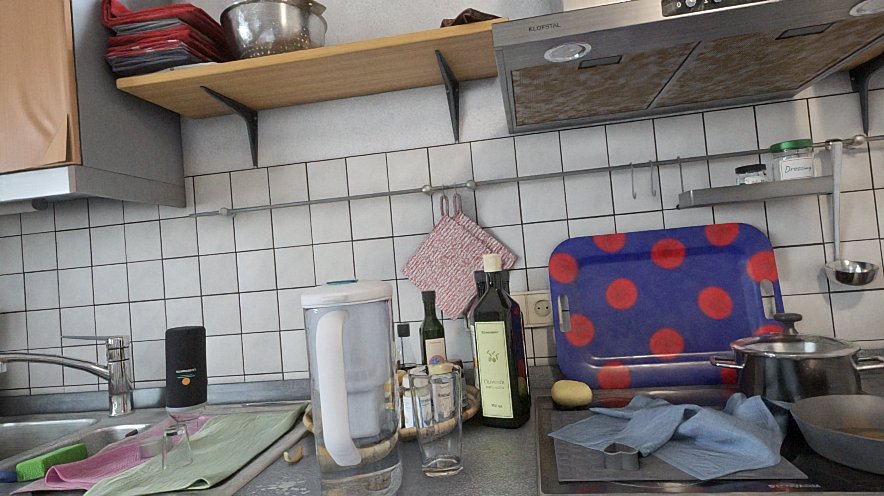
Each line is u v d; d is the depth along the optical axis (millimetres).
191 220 1306
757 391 843
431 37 965
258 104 1239
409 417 875
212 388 1272
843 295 1062
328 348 564
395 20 1237
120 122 1120
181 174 1301
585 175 1151
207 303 1293
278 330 1262
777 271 1083
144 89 1089
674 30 693
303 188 1259
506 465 727
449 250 1166
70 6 1029
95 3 1086
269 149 1282
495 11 1198
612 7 669
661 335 1092
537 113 1046
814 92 1085
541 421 892
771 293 1084
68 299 1358
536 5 1183
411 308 1208
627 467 661
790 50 820
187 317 1301
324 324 577
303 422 941
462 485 675
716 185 1106
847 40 800
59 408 1329
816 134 1078
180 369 1012
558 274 1133
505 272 1010
